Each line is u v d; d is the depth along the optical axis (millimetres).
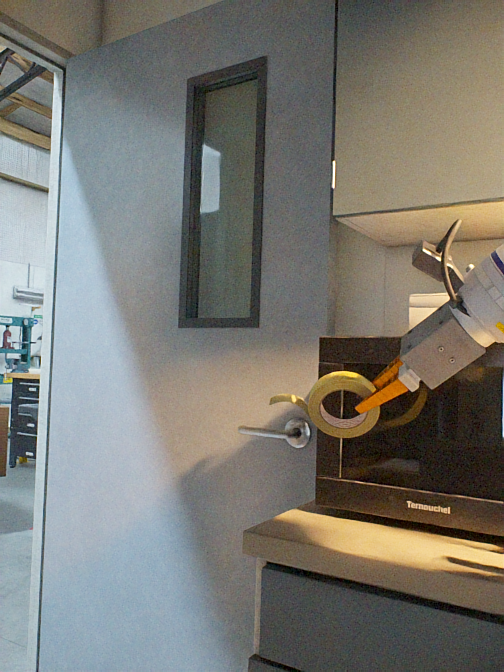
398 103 1069
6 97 6745
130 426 1573
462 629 718
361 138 1102
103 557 1601
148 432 1537
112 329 1629
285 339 1329
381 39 1092
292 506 1297
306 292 1306
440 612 732
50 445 1744
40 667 1716
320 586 816
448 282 680
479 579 690
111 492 1598
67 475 1697
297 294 1318
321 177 1301
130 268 1604
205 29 1505
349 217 1128
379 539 832
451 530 889
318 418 819
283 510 1308
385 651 765
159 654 1478
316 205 1304
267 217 1373
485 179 985
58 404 1734
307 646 821
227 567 1381
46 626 1711
